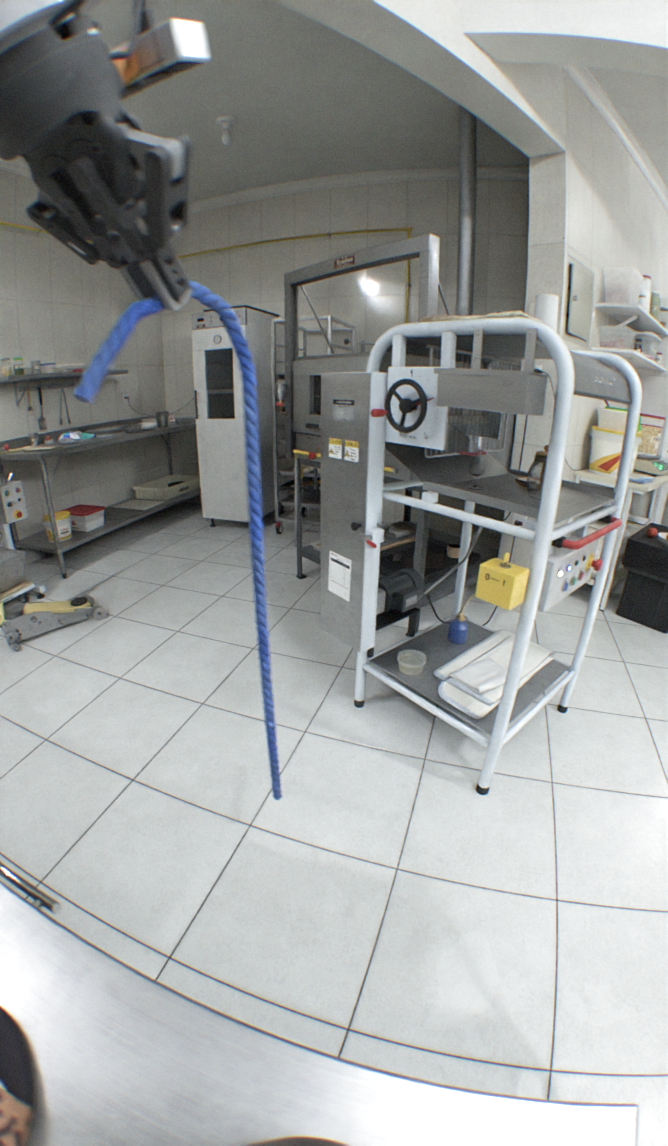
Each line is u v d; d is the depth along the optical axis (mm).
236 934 937
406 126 2189
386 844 1200
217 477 3652
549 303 1259
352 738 1613
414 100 1883
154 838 1180
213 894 1035
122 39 1191
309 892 1057
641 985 739
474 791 1374
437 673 1602
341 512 1426
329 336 2986
